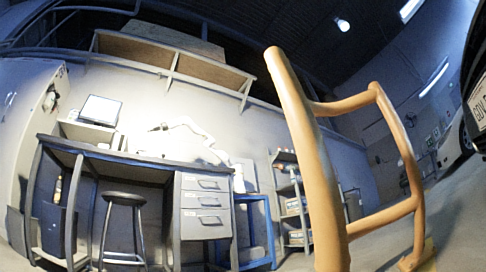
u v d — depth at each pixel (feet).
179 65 7.274
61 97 4.109
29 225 1.303
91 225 3.241
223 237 3.205
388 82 15.118
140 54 6.450
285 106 1.475
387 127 15.230
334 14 12.551
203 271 4.181
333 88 24.104
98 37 5.209
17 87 2.206
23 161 2.197
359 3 10.956
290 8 12.351
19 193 1.805
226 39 16.905
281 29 15.865
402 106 13.187
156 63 7.011
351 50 17.149
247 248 4.245
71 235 1.881
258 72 21.457
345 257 0.733
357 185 12.013
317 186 1.031
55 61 3.373
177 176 3.491
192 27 15.421
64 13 9.415
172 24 14.723
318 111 2.573
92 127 3.430
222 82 8.428
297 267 3.647
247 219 5.817
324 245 0.837
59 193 2.350
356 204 6.994
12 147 1.780
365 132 18.255
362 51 17.036
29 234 1.182
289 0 12.453
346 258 0.730
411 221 2.623
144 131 5.610
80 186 3.707
